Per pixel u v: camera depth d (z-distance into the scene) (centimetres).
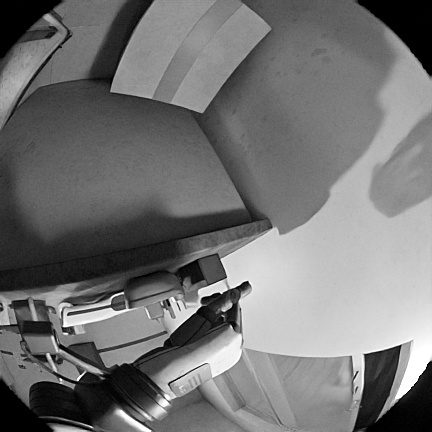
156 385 7.2
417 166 7.5
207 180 32.9
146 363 8.7
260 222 31.2
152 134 32.6
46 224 14.6
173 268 27.7
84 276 13.6
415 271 8.5
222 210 30.7
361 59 7.8
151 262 18.4
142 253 18.4
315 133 21.5
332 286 22.3
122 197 22.5
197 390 137.5
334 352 19.4
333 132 18.7
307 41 13.8
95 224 18.7
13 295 8.2
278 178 30.0
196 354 10.1
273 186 31.3
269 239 34.1
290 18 12.2
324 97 17.7
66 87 27.3
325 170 21.7
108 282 18.9
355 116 14.5
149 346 152.5
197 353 10.1
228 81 34.5
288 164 27.5
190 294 76.2
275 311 34.0
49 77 21.4
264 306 37.0
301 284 28.0
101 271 14.9
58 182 17.8
